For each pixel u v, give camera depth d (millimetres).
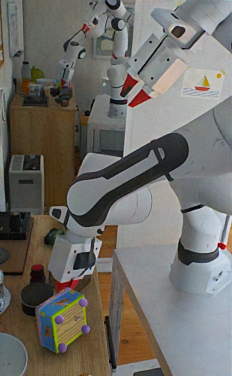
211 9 766
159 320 1084
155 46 838
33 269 1021
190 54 1938
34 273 995
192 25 779
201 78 1997
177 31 767
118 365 1823
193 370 941
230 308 1146
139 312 1147
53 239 1179
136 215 758
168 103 2035
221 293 1204
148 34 1872
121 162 660
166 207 2313
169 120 2076
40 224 1305
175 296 1178
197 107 2064
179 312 1117
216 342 1025
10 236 1177
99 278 2387
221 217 2393
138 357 1872
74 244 824
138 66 859
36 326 900
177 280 1216
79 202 689
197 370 942
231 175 1053
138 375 1492
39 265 1010
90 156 809
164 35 821
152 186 2239
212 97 2049
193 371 939
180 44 809
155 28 1864
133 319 2095
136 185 643
